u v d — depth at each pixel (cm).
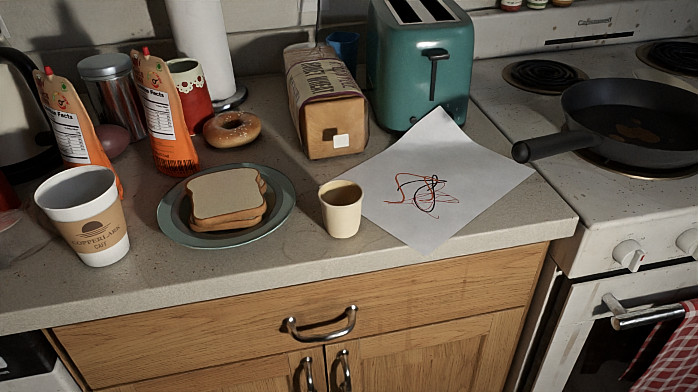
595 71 106.5
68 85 62.5
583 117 86.1
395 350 81.6
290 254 62.8
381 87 83.0
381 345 79.8
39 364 65.7
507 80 103.1
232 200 66.4
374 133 87.2
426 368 87.4
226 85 95.9
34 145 77.0
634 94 88.7
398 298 73.2
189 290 60.0
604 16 113.0
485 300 78.3
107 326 63.8
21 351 63.5
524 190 72.5
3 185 66.9
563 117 90.2
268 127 89.9
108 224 58.4
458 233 65.2
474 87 101.5
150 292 58.8
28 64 68.2
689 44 114.2
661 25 117.8
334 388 84.7
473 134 86.0
